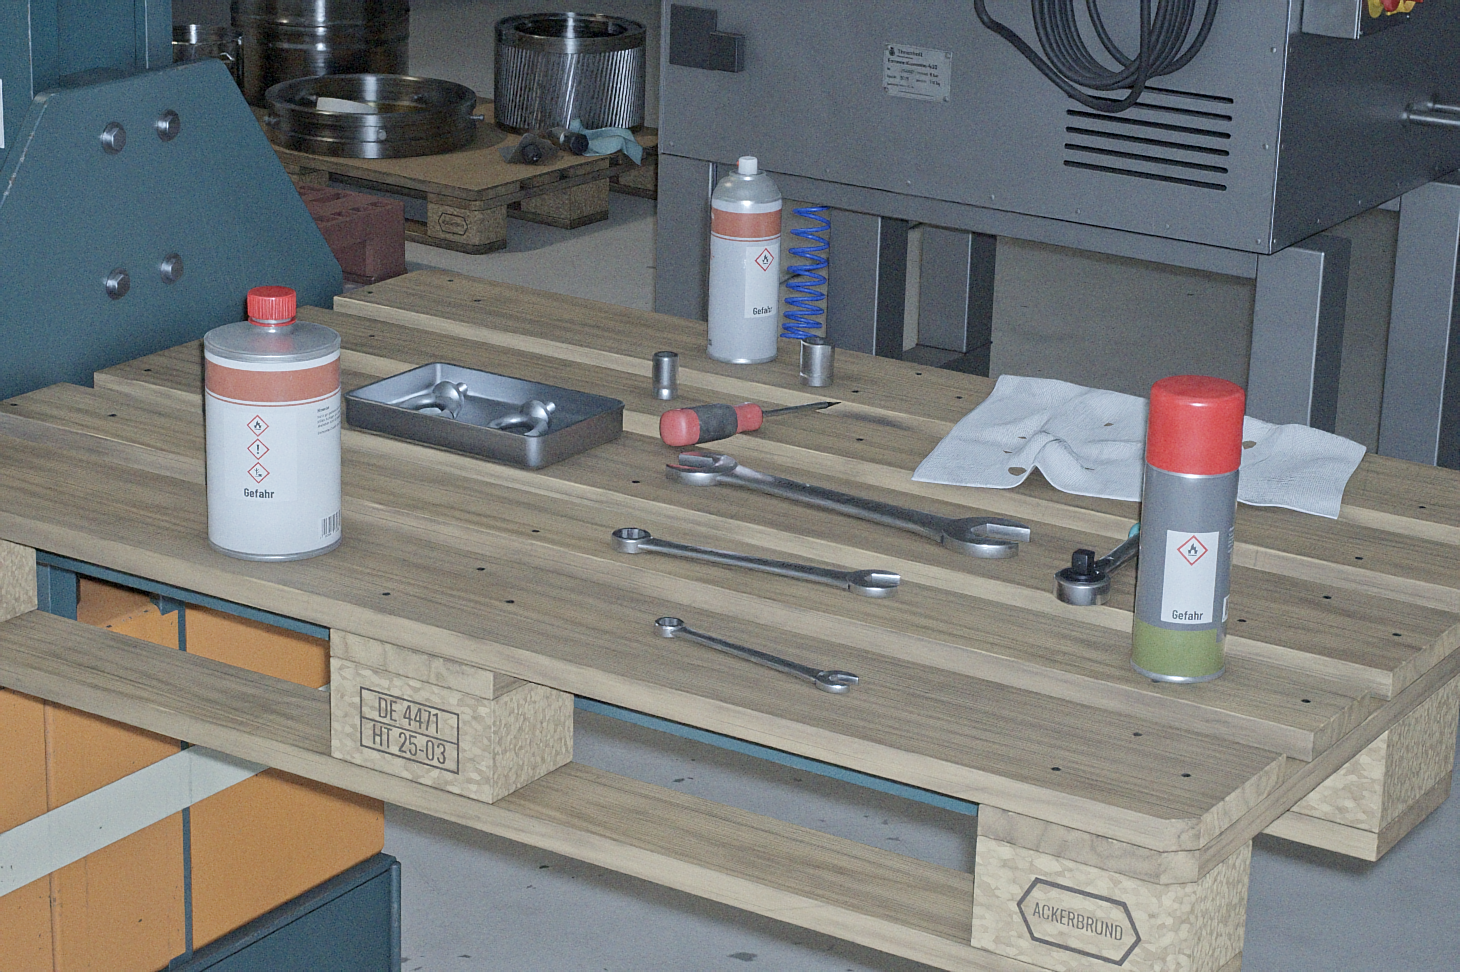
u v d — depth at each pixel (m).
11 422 2.782
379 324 3.082
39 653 2.597
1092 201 4.670
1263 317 4.653
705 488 2.646
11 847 3.018
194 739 2.488
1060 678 2.286
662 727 2.410
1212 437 2.217
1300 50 4.500
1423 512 2.641
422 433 2.722
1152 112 4.586
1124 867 2.072
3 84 2.874
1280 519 2.614
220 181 3.027
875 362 3.009
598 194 7.673
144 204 2.946
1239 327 6.971
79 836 3.094
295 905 3.399
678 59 4.981
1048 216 4.714
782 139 4.923
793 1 4.855
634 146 7.750
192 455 2.688
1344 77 4.651
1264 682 2.276
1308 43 4.519
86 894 3.121
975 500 2.676
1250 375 4.686
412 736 2.368
